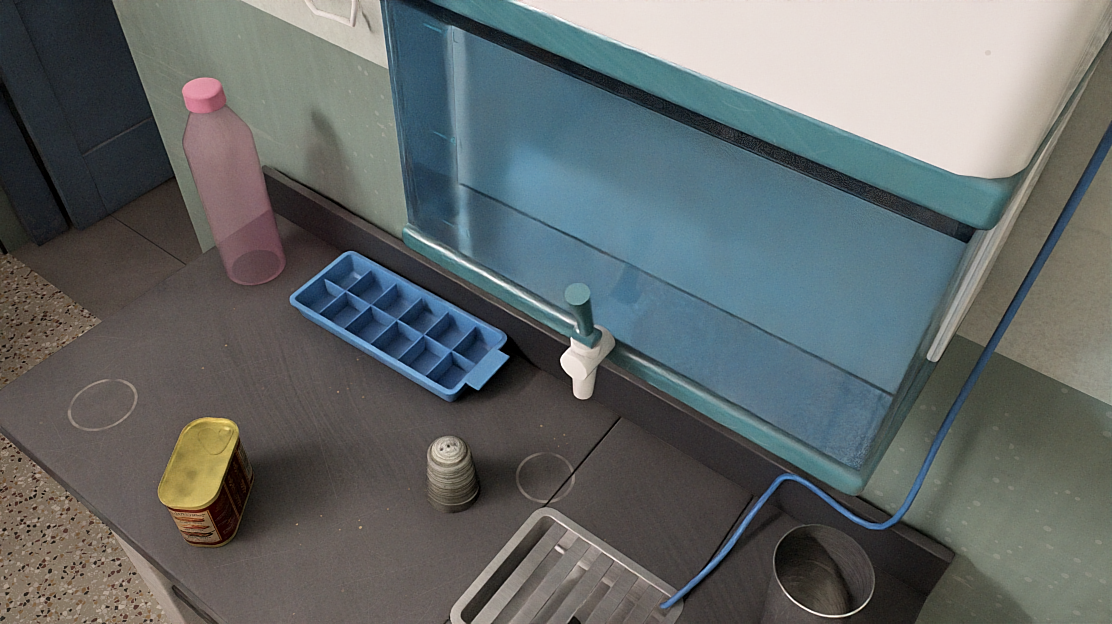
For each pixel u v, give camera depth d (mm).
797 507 939
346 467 987
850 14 378
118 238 2447
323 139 1123
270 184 1226
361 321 1111
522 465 993
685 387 599
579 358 592
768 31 406
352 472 983
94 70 2282
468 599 886
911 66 376
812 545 817
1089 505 742
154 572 1279
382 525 940
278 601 882
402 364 1046
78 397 1044
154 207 2536
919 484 801
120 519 939
